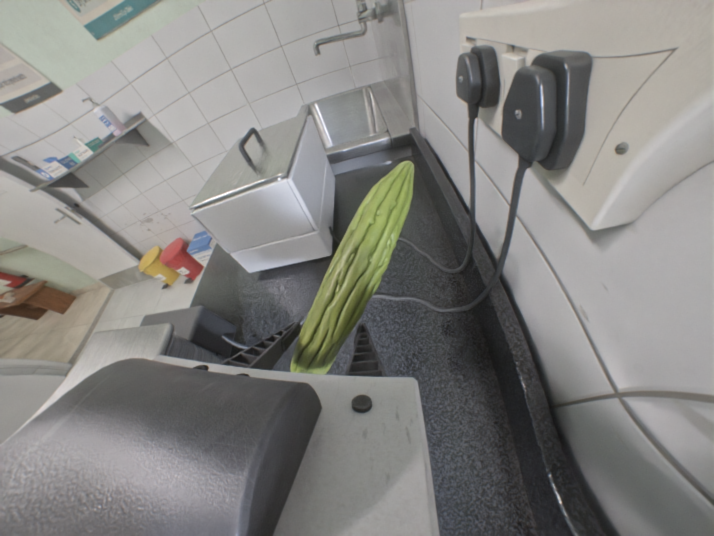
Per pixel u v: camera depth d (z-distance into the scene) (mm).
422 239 415
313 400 56
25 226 1466
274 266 448
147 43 832
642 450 103
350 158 657
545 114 87
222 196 317
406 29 403
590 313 134
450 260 373
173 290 1950
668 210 77
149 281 2182
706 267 72
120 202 1552
